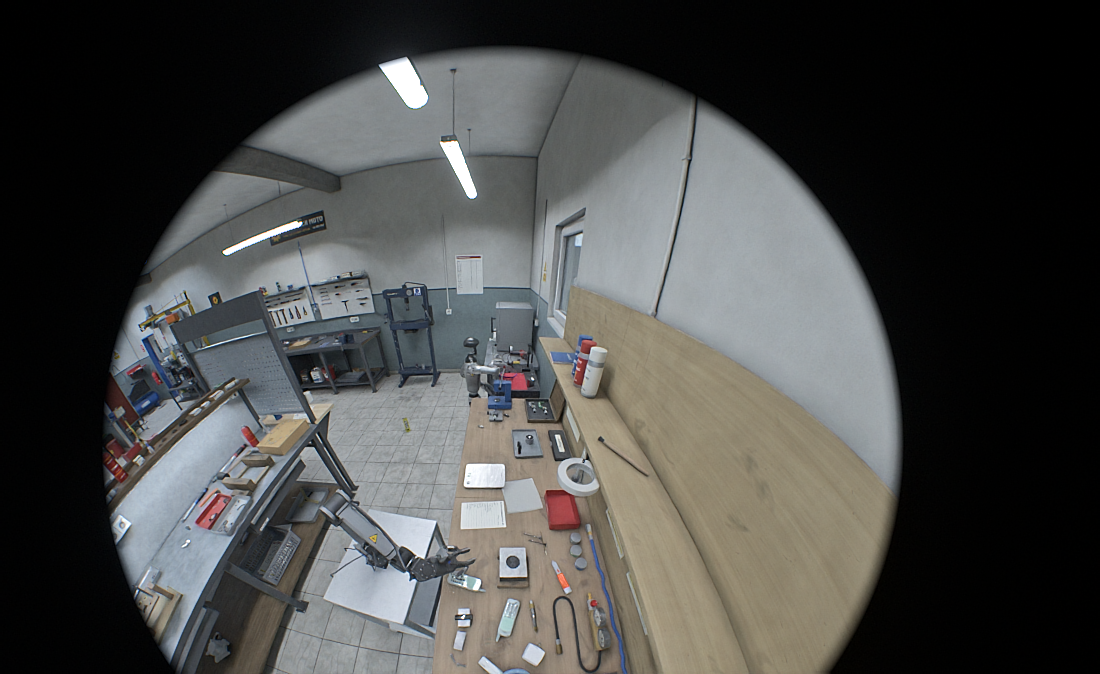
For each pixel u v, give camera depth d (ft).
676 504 1.743
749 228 0.908
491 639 2.335
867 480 0.458
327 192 7.412
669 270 1.776
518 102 3.672
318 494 6.372
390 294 10.202
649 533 1.586
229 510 3.278
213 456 3.868
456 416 10.825
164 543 2.477
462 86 2.969
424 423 10.396
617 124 1.840
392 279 10.762
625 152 1.911
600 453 2.251
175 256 7.078
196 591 2.106
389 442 9.383
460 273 10.760
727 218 1.037
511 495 3.928
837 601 0.484
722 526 1.260
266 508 3.821
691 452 1.599
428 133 5.113
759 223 0.828
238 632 3.228
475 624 2.458
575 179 3.700
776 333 0.930
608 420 2.685
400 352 12.636
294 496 6.257
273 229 6.654
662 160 1.414
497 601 2.672
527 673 1.993
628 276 2.498
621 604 2.443
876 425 0.458
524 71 2.465
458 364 14.186
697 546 1.461
